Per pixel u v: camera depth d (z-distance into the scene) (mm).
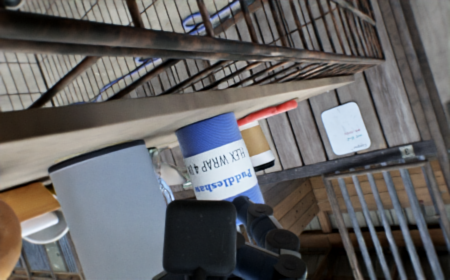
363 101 1689
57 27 71
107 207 216
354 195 5431
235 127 281
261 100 274
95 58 95
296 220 5155
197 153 269
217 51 126
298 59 213
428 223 5016
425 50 1524
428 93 1551
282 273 138
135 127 168
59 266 5173
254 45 147
